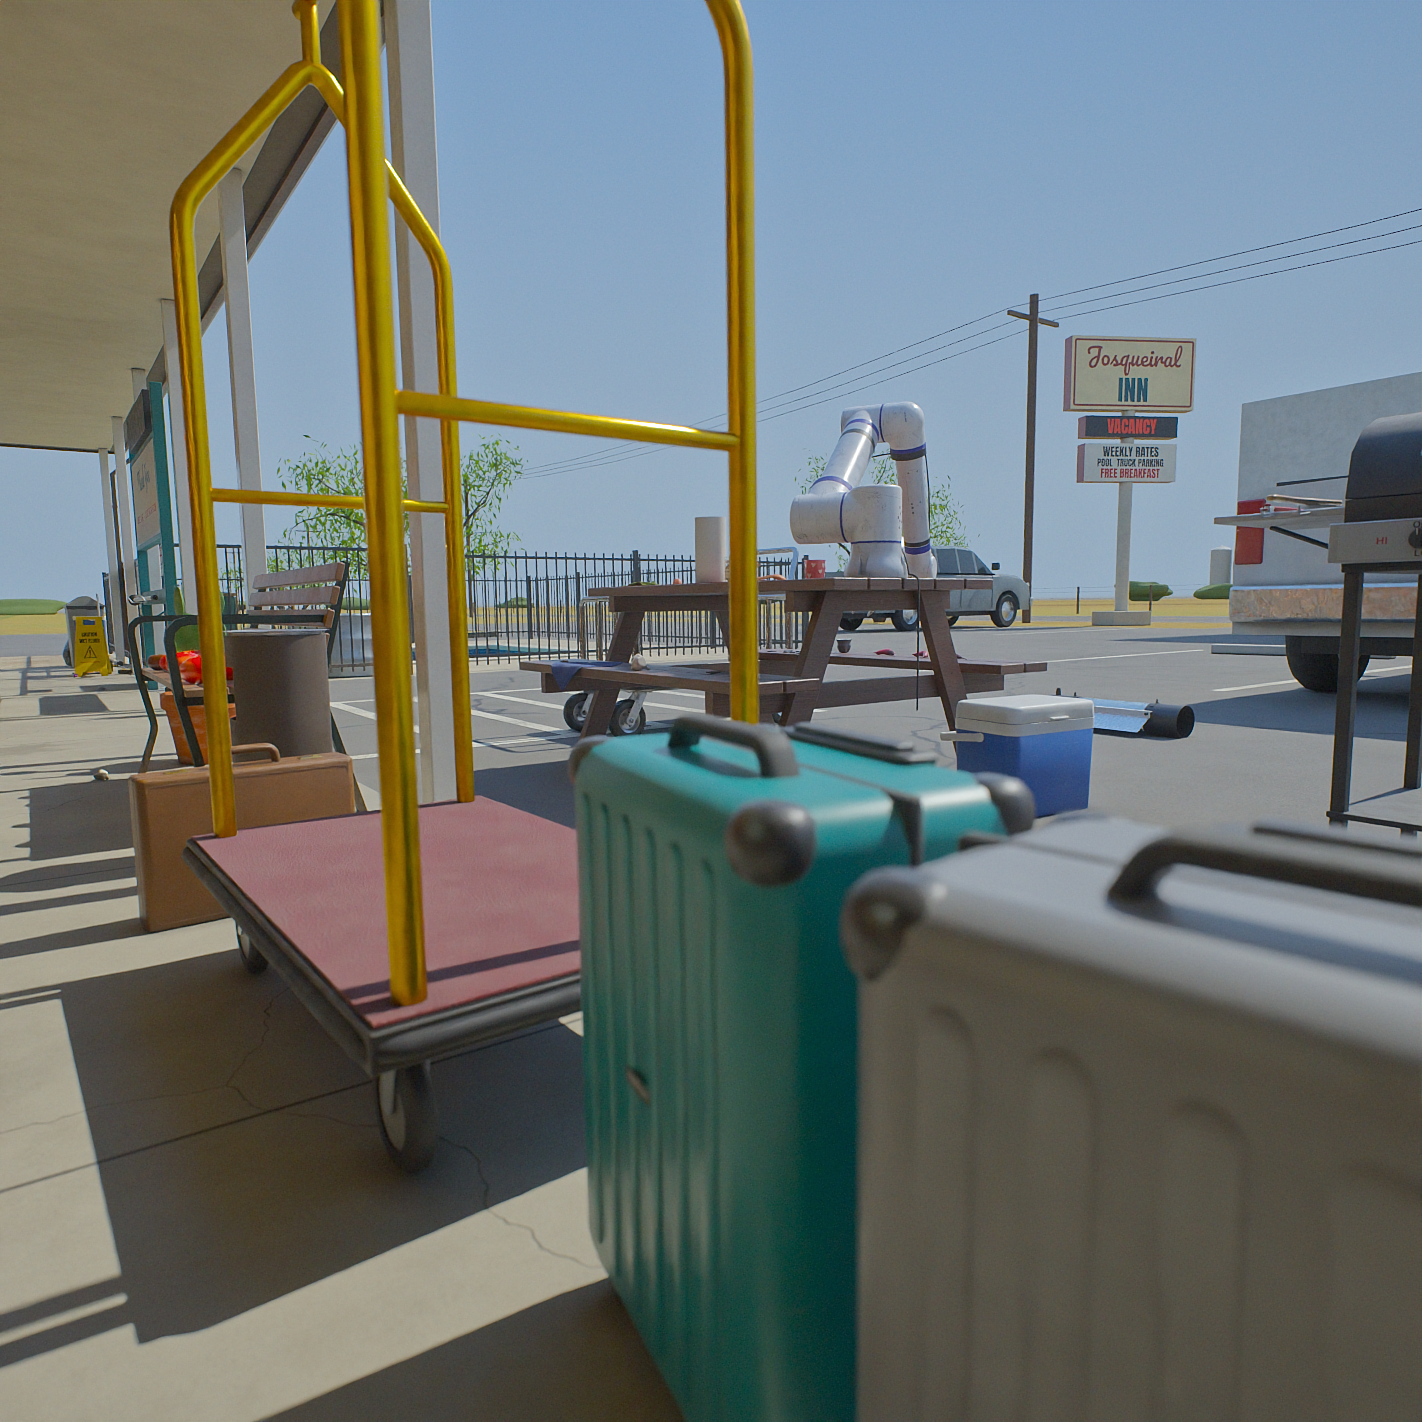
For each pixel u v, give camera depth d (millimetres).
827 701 3004
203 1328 858
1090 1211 326
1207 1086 293
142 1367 815
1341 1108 267
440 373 1887
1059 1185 331
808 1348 575
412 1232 986
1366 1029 271
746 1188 572
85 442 10939
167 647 2618
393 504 922
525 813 1874
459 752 1972
